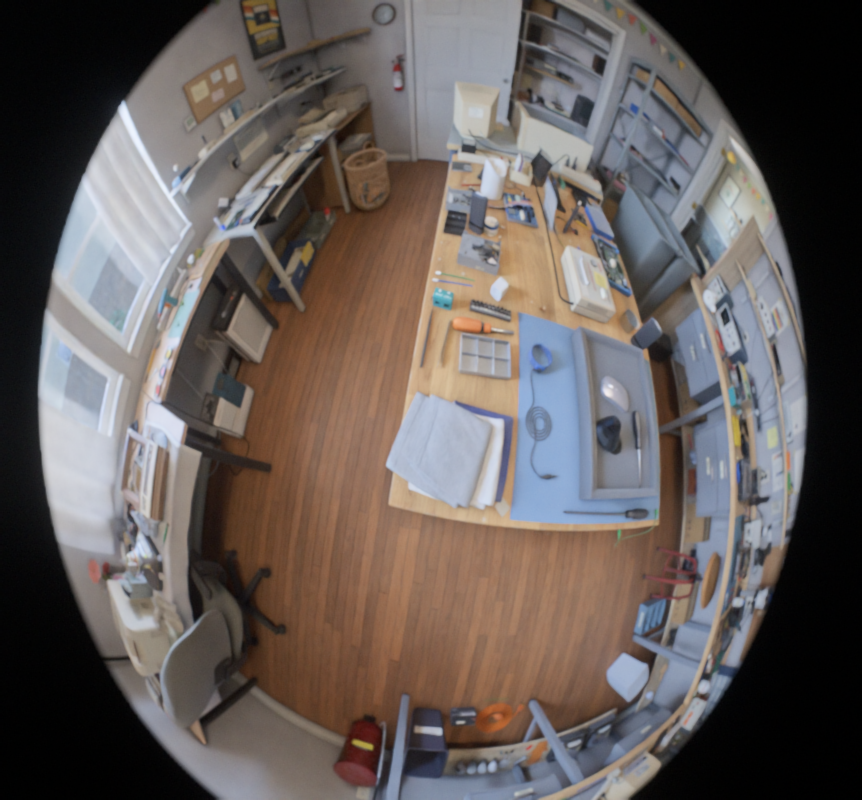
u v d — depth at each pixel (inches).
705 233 45.56
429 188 76.26
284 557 42.53
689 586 22.91
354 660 35.87
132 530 14.12
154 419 21.76
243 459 37.98
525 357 21.73
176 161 16.65
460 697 32.55
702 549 25.91
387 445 49.72
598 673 29.36
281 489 47.02
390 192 76.12
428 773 17.33
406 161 84.60
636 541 39.72
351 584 41.40
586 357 19.52
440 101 59.12
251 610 34.38
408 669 35.52
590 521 17.04
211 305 43.51
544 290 24.25
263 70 23.53
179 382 36.17
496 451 18.33
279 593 39.84
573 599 37.94
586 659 31.88
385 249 66.07
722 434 19.99
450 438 18.58
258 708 23.23
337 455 49.25
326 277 63.84
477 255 24.86
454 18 26.74
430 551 43.42
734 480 13.74
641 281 36.95
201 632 14.33
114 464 14.42
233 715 15.83
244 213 34.10
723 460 18.66
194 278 29.61
